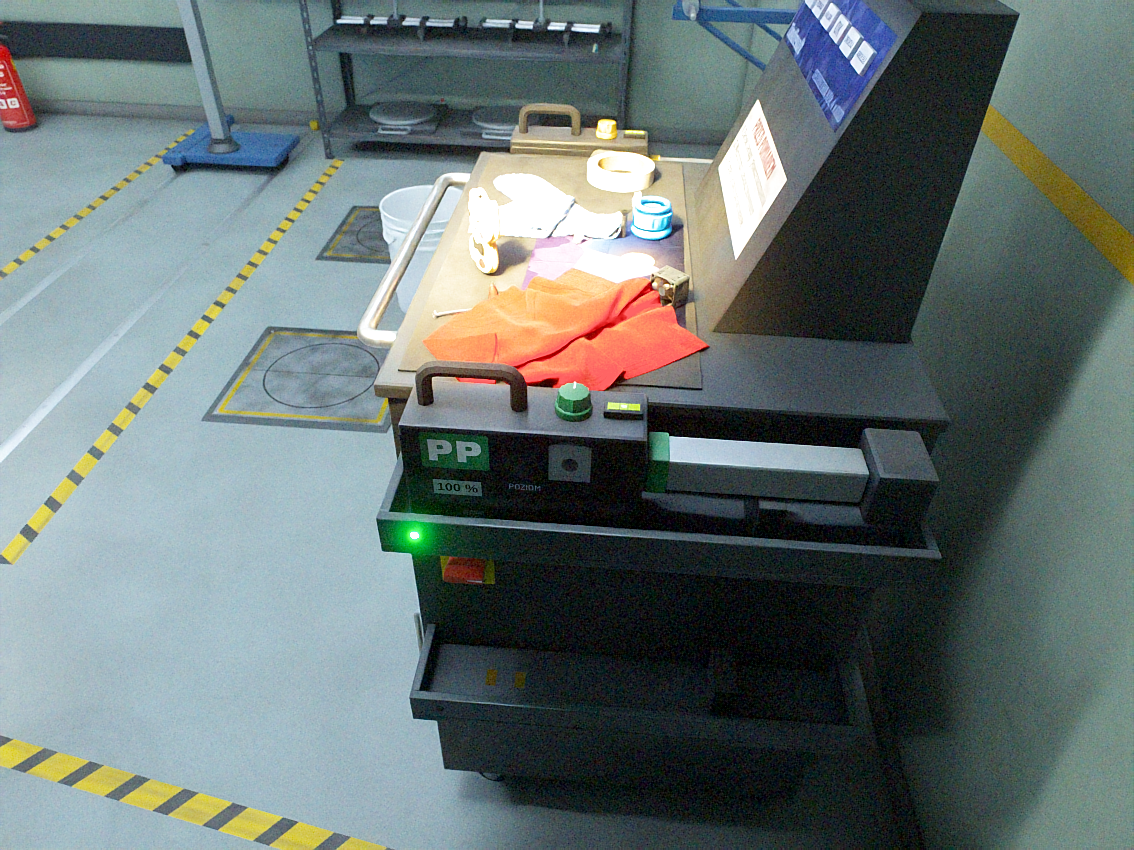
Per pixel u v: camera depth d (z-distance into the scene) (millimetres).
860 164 816
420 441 784
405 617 1755
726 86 3952
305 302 2806
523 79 4006
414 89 4079
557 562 847
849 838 1403
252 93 4156
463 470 804
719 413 847
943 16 727
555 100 4058
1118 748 855
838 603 1031
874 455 794
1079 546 947
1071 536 965
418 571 1056
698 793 1460
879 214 848
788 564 822
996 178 1218
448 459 796
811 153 853
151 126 4185
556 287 994
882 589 1590
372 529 1960
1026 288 1108
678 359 899
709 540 812
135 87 4184
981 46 740
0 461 2124
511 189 1262
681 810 1435
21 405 2316
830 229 862
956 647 1250
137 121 4242
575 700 1079
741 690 1097
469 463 797
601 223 1168
